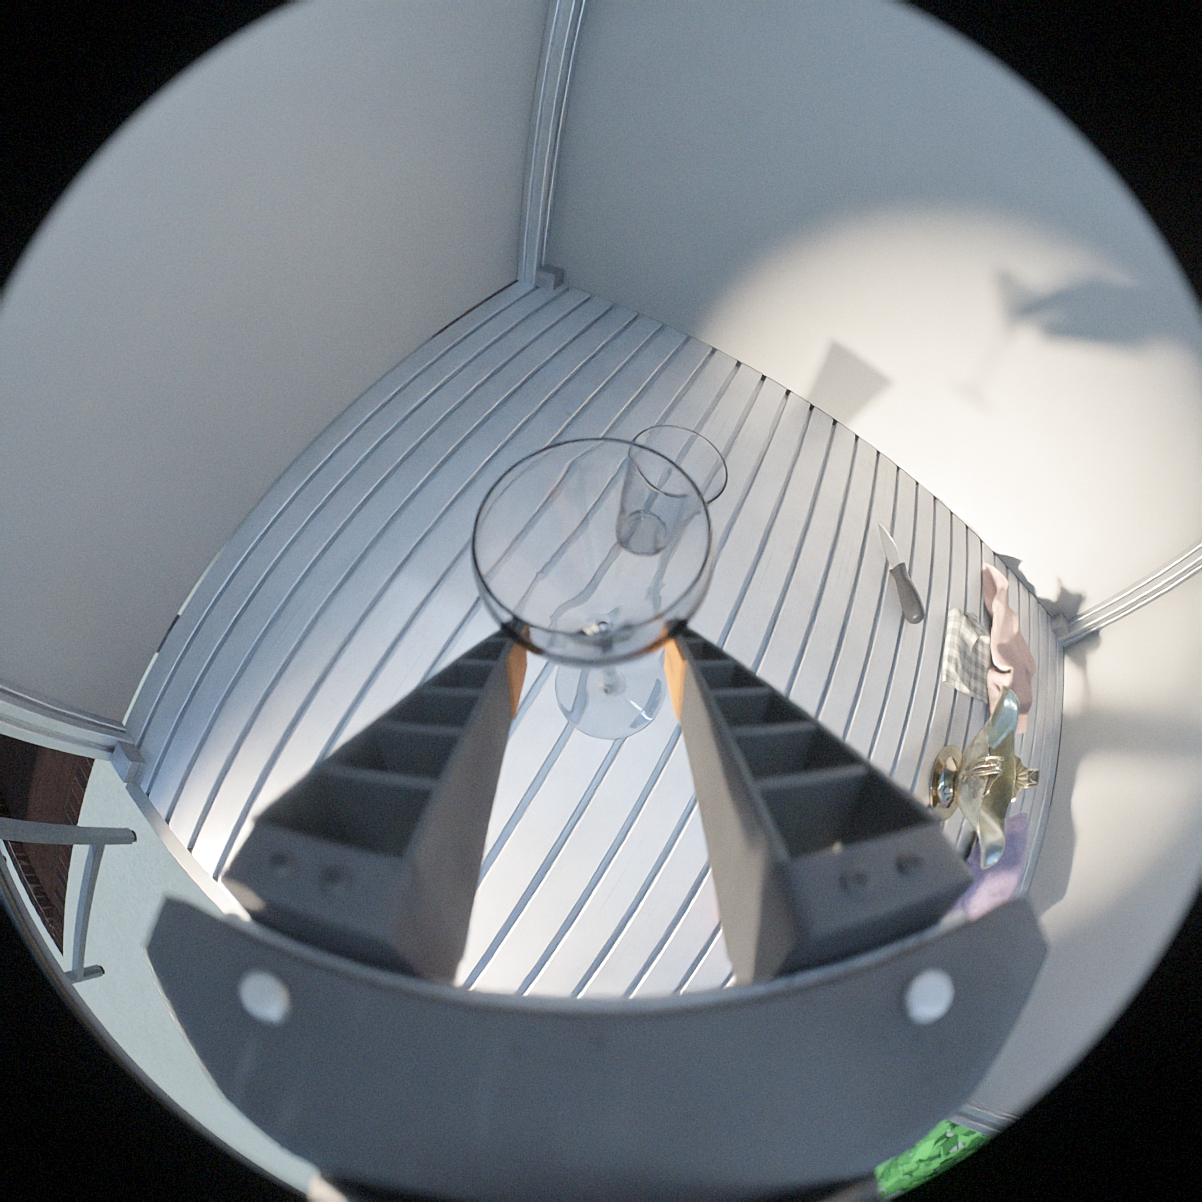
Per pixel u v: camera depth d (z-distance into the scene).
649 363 0.641
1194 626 0.214
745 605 0.507
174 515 0.333
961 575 0.599
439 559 0.473
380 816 0.065
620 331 0.676
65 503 0.175
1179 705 0.217
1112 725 0.385
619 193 0.500
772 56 0.197
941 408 0.524
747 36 0.179
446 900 0.054
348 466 0.499
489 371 0.588
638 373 0.627
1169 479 0.231
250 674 0.389
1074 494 0.430
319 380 0.453
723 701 0.094
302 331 0.377
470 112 0.303
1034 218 0.183
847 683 0.491
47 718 0.166
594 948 0.347
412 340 0.571
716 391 0.639
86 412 0.163
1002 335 0.359
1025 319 0.312
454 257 0.518
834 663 0.506
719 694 0.093
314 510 0.471
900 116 0.192
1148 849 0.168
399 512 0.496
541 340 0.629
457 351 0.598
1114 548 0.410
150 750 0.321
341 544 0.461
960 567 0.605
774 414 0.643
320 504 0.476
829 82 0.200
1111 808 0.303
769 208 0.424
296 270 0.309
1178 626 0.261
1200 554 0.200
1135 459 0.283
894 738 0.473
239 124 0.107
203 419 0.315
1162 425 0.200
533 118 0.381
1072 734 0.490
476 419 0.551
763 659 0.487
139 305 0.161
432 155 0.329
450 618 0.451
